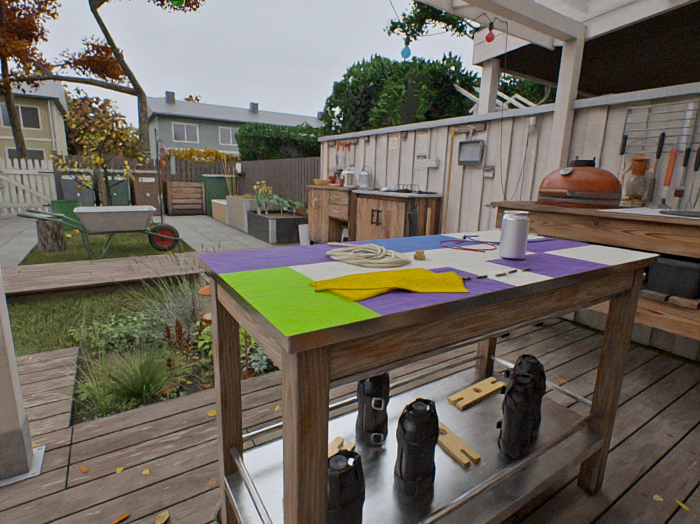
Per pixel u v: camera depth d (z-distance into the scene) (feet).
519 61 12.407
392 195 12.180
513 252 3.194
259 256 3.091
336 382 1.951
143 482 4.173
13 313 9.803
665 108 7.442
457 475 3.420
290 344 1.607
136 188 27.538
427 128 12.764
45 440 4.771
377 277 2.350
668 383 6.585
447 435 3.876
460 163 11.502
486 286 2.409
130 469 4.349
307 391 1.782
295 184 21.950
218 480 4.231
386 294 2.185
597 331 8.776
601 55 11.968
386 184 14.992
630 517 3.912
